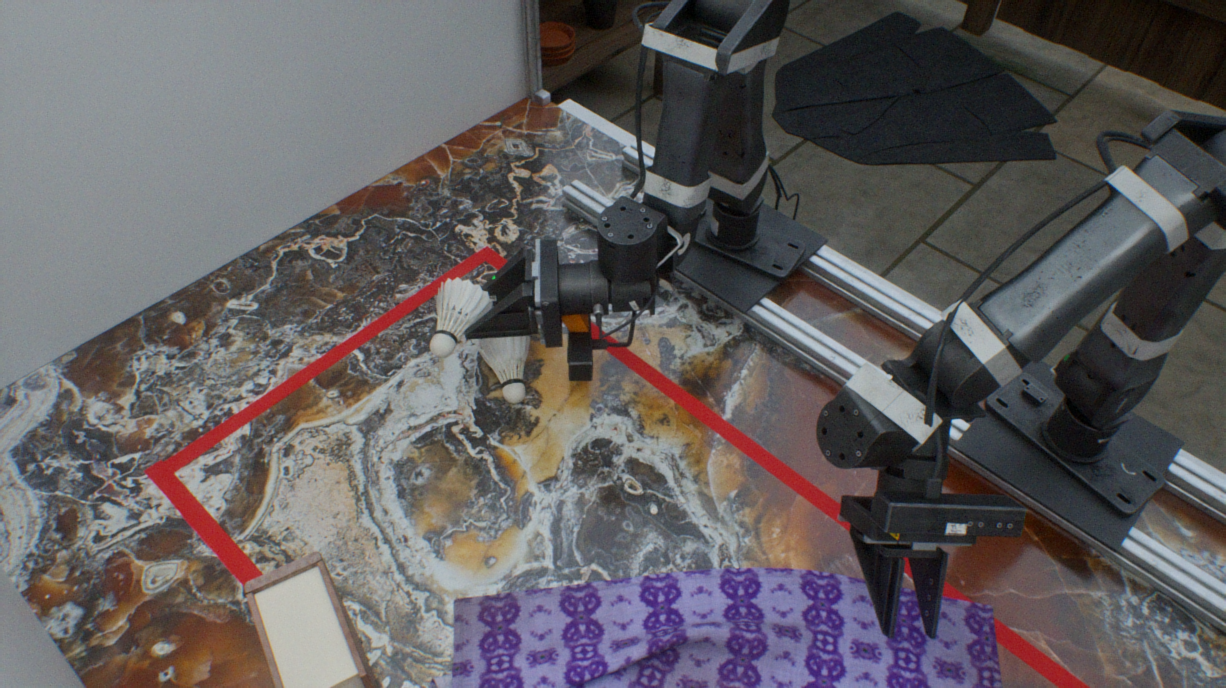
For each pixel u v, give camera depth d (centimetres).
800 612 90.4
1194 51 263.6
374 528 95.6
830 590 92.1
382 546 94.3
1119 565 94.9
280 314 115.5
